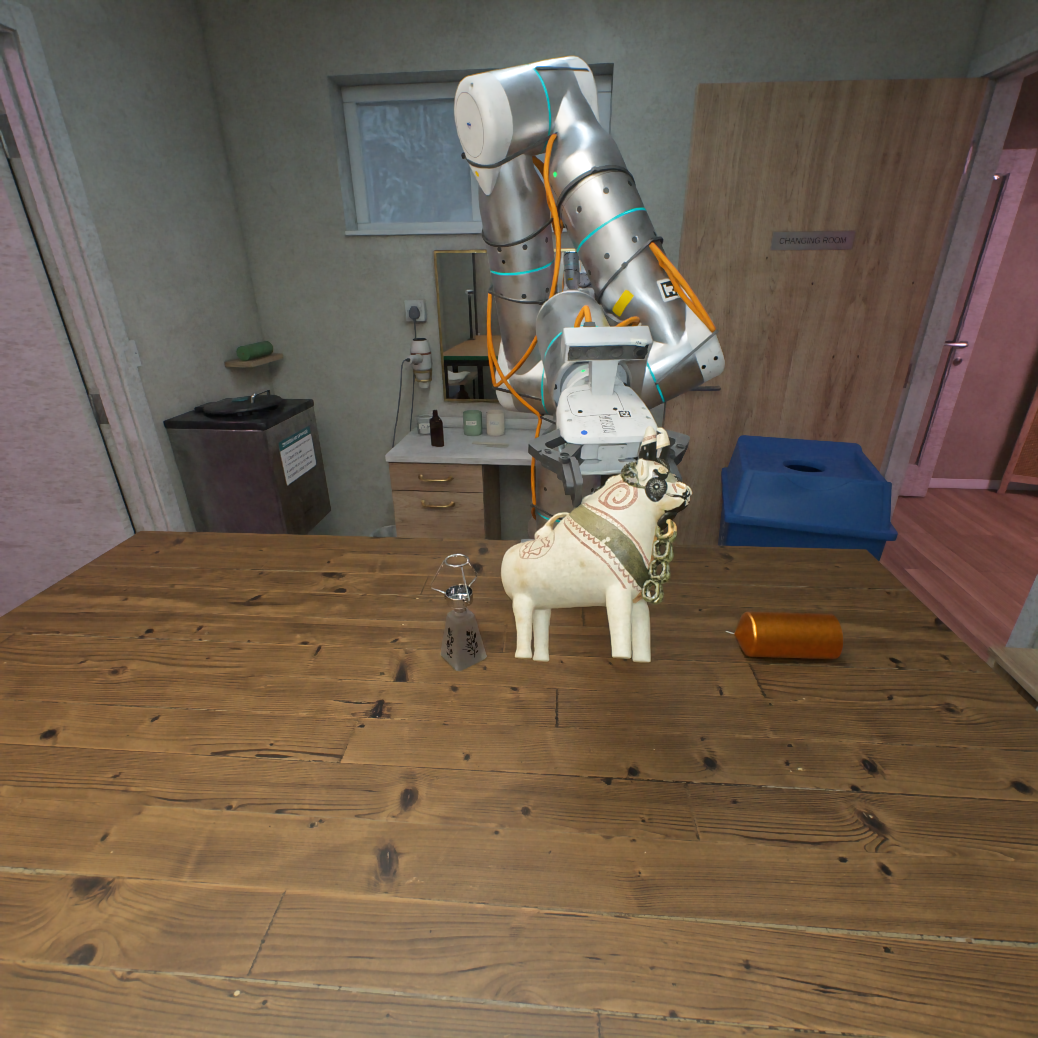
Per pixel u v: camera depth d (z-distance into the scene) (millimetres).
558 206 731
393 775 666
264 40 2078
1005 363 3555
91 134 1638
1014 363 3549
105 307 1691
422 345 2377
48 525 1960
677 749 698
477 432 2490
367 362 2550
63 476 1878
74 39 1574
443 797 638
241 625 951
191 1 2024
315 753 697
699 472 2396
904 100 1827
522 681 816
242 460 1992
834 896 534
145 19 1820
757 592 1033
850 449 2031
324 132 2183
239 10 2047
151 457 1893
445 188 2359
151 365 1897
